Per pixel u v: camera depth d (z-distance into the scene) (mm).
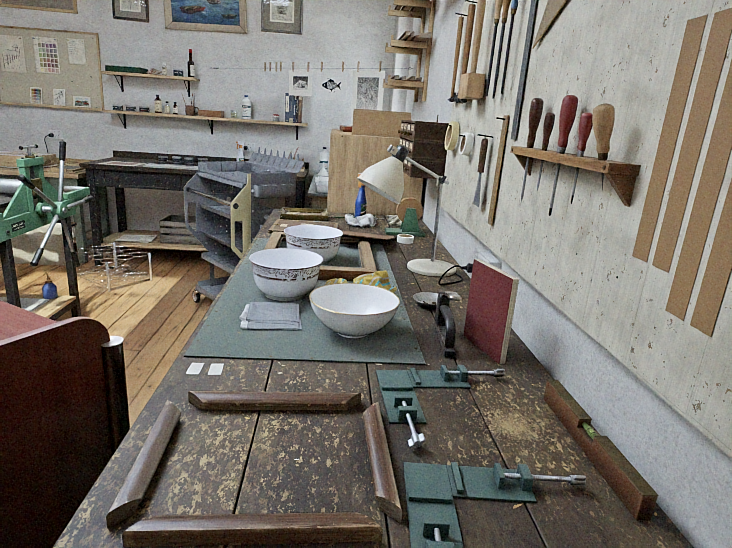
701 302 619
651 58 742
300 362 1026
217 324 1168
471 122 1704
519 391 973
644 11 765
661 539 639
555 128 1054
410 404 882
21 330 920
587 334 955
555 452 796
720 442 582
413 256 1887
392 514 641
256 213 3026
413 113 3204
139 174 4133
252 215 3007
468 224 1682
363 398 911
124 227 4774
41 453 823
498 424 861
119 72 4283
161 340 3057
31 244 3125
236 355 1028
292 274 1287
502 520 651
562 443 821
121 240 4383
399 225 2400
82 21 4330
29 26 4319
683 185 661
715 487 631
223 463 720
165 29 4385
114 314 3379
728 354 575
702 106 633
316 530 591
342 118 4695
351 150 2565
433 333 1212
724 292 586
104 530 594
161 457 704
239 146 4569
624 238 789
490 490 698
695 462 667
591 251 886
